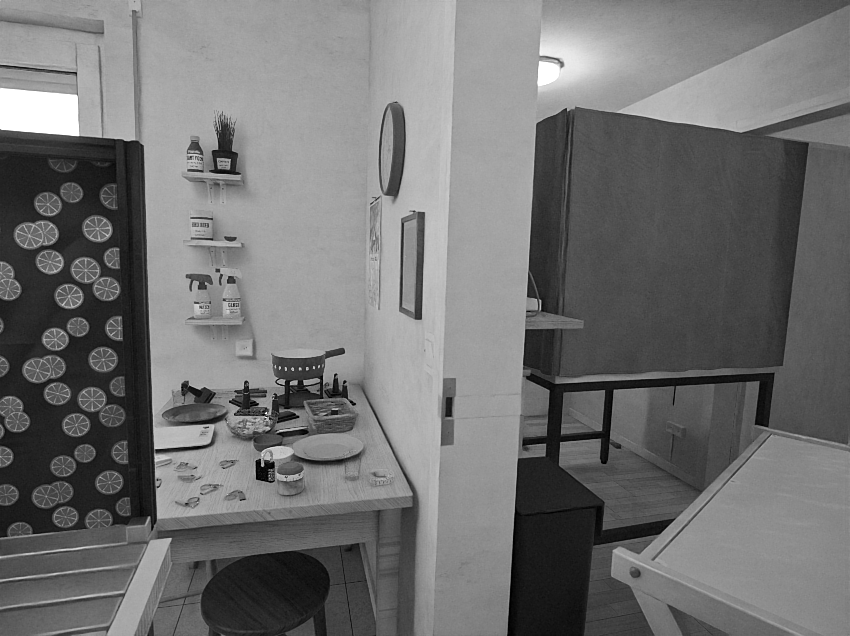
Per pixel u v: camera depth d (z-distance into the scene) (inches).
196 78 73.00
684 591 26.26
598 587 77.14
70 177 27.33
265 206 77.69
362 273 82.94
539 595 50.11
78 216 27.67
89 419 29.07
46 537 28.66
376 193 71.18
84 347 28.54
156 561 27.03
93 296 28.37
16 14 67.73
